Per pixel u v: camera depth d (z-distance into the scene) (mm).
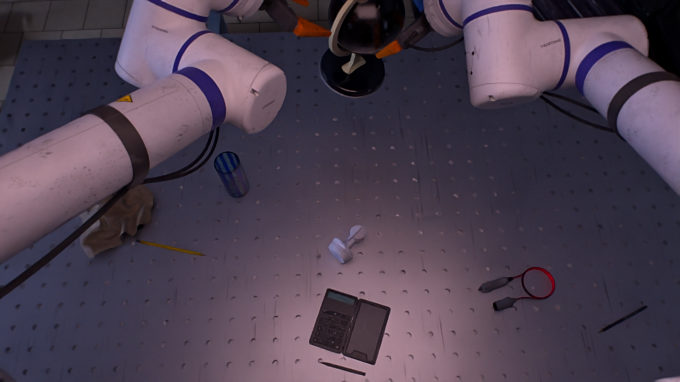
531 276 1202
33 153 466
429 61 1473
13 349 1128
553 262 1216
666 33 1524
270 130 1372
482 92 694
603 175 1316
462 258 1220
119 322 1154
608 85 616
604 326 1164
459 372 1110
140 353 1125
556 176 1315
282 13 784
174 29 667
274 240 1239
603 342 1137
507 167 1326
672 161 510
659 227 1255
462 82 1442
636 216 1267
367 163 1330
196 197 1287
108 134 512
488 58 684
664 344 1135
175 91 582
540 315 1163
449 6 750
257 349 1130
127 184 576
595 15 1829
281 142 1356
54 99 1415
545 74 690
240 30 2592
